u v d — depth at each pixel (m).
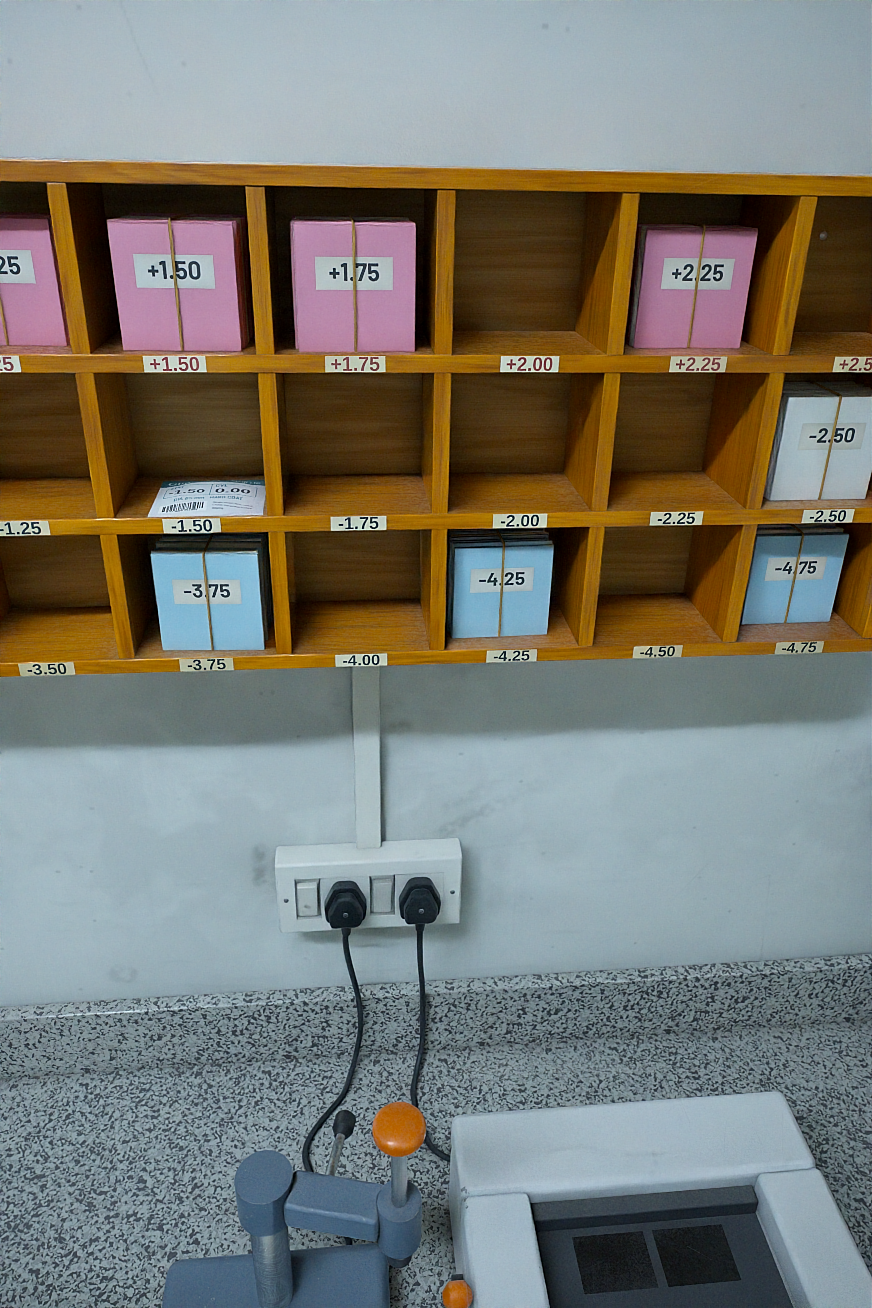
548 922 1.032
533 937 1.040
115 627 0.710
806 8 0.660
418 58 0.652
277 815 0.932
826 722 0.944
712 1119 0.853
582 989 1.053
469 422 0.763
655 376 0.761
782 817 0.995
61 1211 0.905
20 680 0.839
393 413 0.754
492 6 0.642
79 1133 0.977
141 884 0.955
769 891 1.042
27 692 0.845
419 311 0.721
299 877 0.929
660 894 1.029
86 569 0.789
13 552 0.777
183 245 0.604
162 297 0.618
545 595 0.756
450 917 0.972
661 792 0.965
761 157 0.701
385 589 0.823
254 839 0.943
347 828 0.948
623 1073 1.053
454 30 0.647
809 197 0.618
